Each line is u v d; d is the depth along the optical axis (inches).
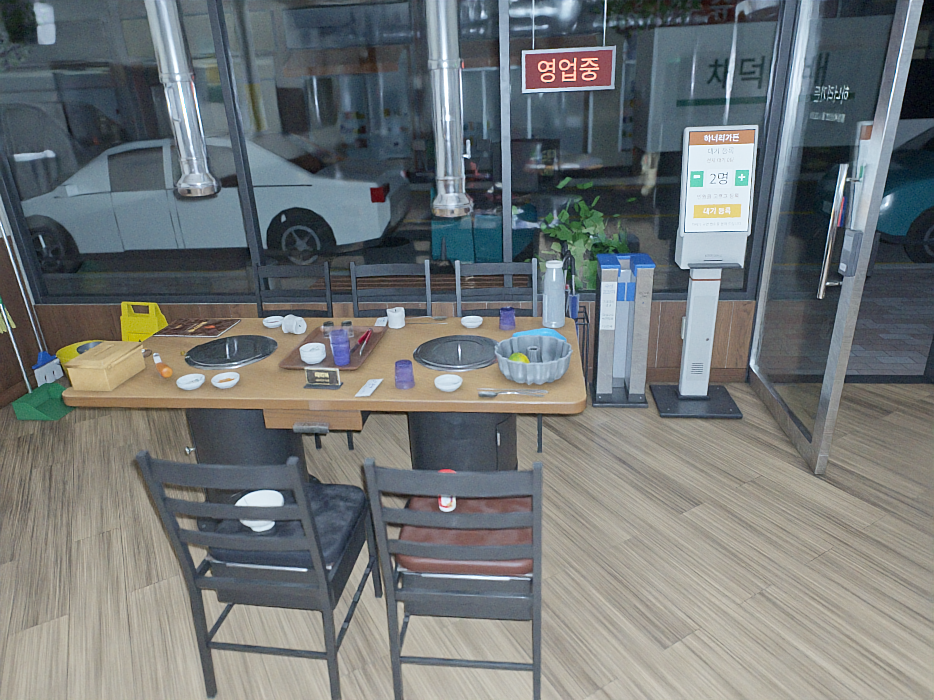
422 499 76.66
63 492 113.33
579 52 118.53
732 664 74.09
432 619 82.33
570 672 73.98
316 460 119.89
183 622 83.60
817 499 102.48
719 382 144.00
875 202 90.48
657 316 139.79
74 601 88.01
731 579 86.77
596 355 133.80
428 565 66.92
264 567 69.34
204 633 70.42
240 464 94.54
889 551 90.60
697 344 129.88
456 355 90.03
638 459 115.64
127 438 130.94
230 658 77.86
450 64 75.61
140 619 84.40
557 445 121.37
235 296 149.77
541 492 56.26
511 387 80.64
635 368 131.97
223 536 63.60
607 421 129.30
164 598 87.83
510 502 75.42
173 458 122.73
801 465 111.69
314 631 81.27
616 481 109.47
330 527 72.35
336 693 69.66
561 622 80.98
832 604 81.91
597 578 87.99
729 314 137.87
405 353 92.80
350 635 80.43
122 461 122.47
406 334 100.20
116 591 89.49
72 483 115.95
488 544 68.54
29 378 154.70
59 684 75.35
